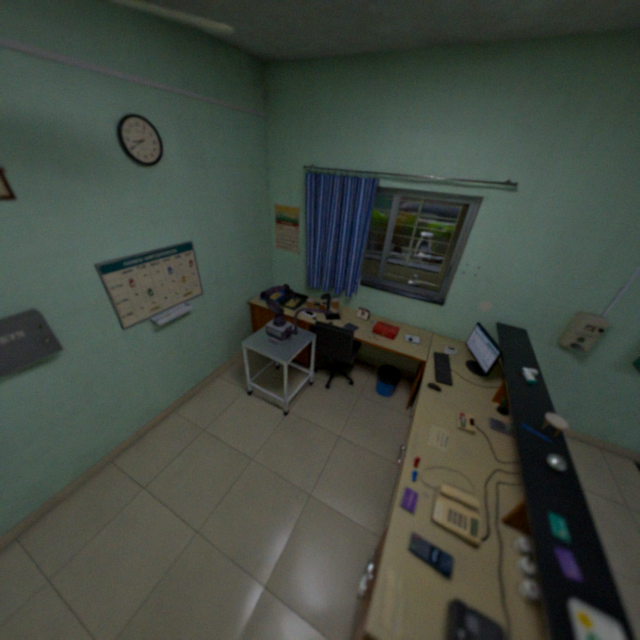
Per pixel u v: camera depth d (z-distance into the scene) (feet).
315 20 5.274
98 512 6.163
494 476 5.004
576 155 5.800
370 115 7.208
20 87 3.982
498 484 4.879
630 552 6.136
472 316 8.448
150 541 5.767
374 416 9.006
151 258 6.501
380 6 4.654
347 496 6.791
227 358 10.469
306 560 5.654
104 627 4.697
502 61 5.663
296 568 5.534
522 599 3.575
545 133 5.861
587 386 7.848
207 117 6.774
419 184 7.430
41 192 4.506
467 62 5.908
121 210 5.657
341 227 8.590
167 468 7.112
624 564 5.935
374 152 7.577
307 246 9.516
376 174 7.614
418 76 6.392
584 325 6.882
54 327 5.213
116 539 5.760
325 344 8.923
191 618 4.851
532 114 5.819
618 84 5.116
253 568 5.493
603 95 5.259
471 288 8.072
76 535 5.776
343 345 8.602
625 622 2.730
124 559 5.488
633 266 6.199
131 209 5.824
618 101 5.209
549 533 3.371
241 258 9.486
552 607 2.792
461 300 8.375
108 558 5.486
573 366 7.772
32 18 3.895
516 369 6.180
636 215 5.803
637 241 5.980
